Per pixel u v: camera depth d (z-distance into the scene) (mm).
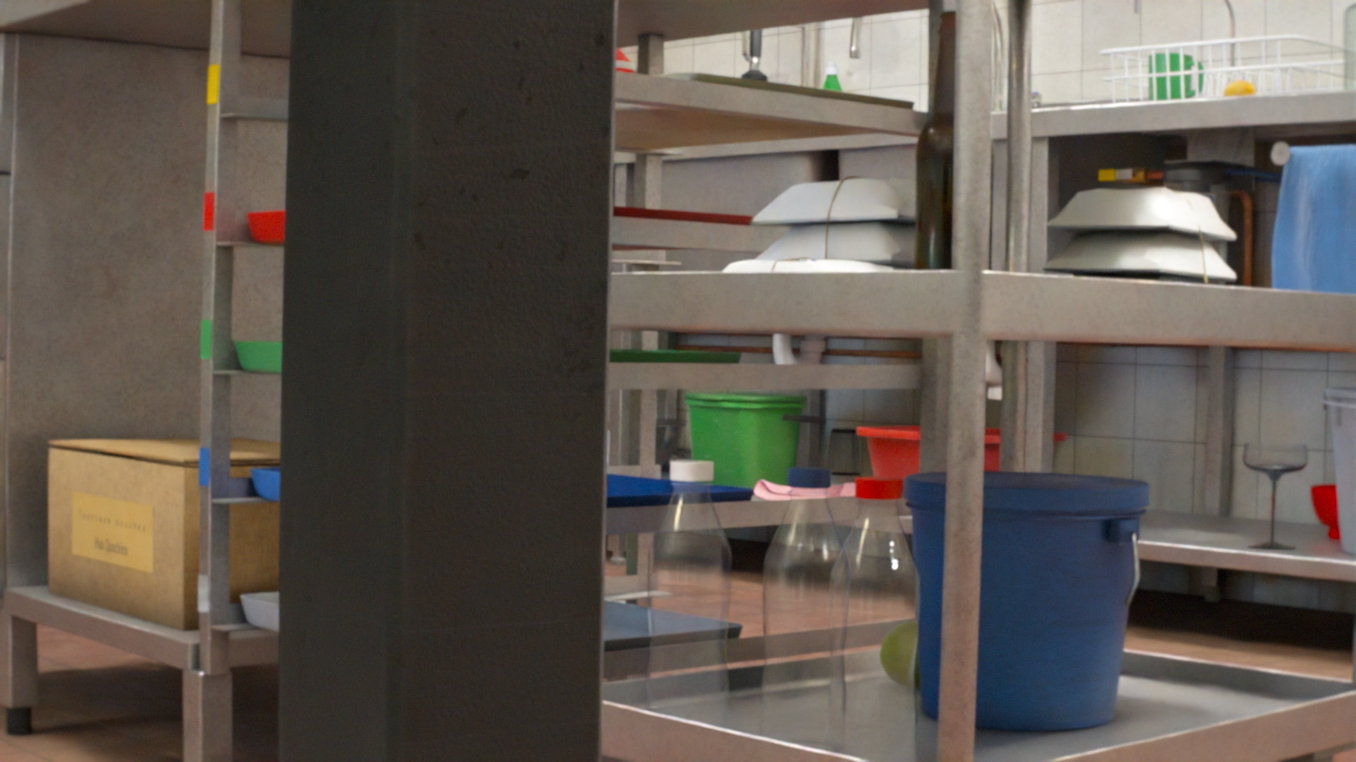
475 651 243
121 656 3057
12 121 2417
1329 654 3326
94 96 2486
